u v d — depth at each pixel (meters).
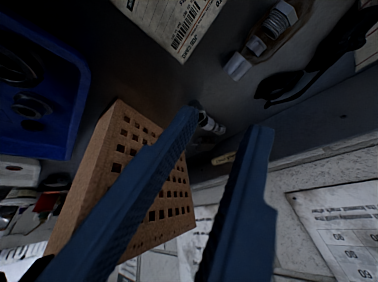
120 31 0.121
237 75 0.150
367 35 0.156
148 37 0.128
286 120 0.265
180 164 0.275
